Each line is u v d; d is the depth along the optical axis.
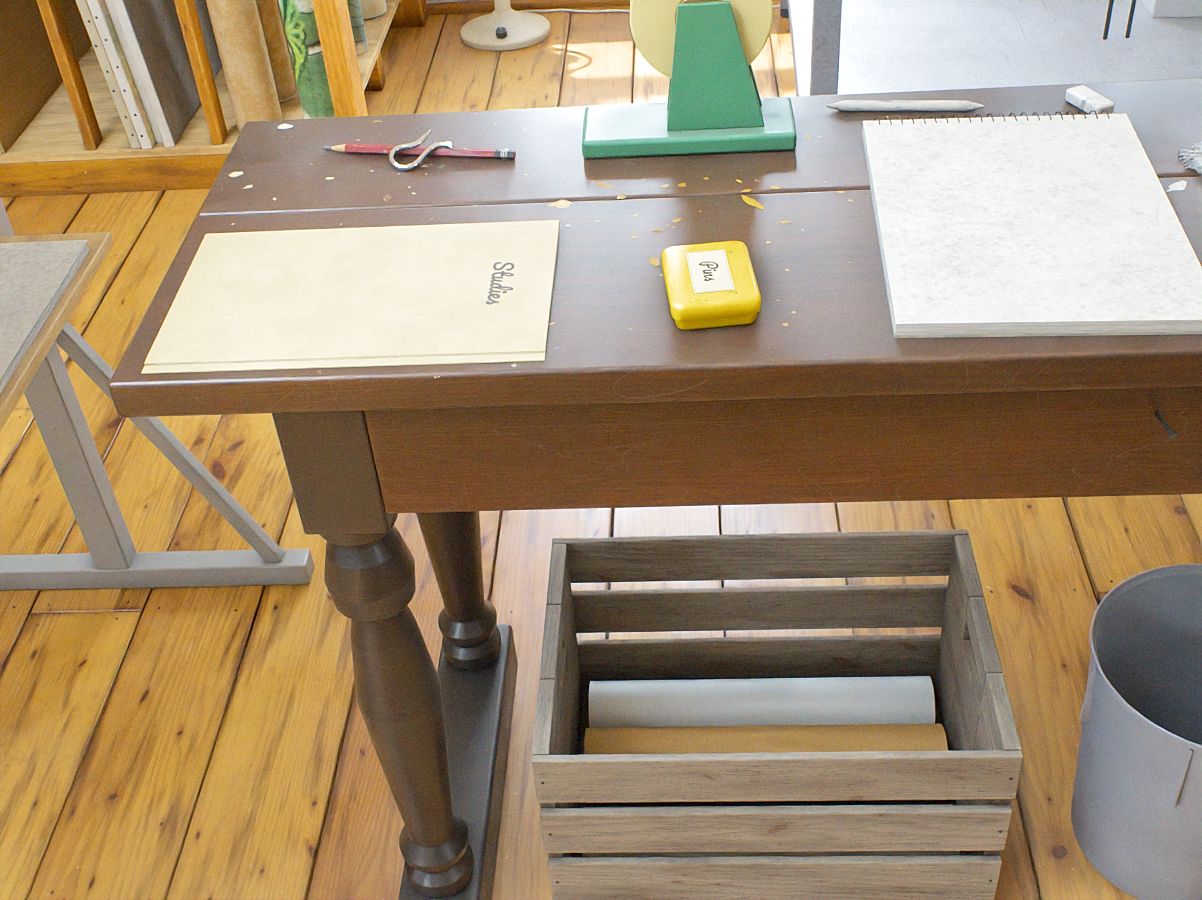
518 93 2.935
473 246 1.026
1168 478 0.969
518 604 1.758
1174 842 1.292
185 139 2.663
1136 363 0.884
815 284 0.965
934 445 0.959
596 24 3.196
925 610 1.514
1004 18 2.494
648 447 0.970
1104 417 0.937
